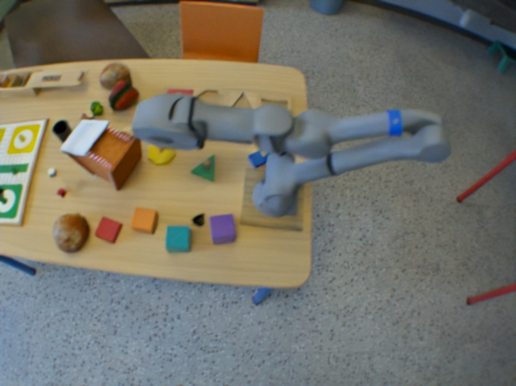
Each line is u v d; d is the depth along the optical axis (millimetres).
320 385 1334
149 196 879
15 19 1615
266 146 593
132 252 826
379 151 582
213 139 591
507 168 1739
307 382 1341
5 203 855
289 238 838
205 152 924
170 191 883
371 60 2017
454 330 1390
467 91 1971
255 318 1449
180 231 797
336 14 2199
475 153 1770
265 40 2054
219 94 986
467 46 2190
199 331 1429
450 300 1449
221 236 778
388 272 1512
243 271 810
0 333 1393
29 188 882
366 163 611
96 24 1526
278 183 729
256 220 843
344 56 2018
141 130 582
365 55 2033
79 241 797
